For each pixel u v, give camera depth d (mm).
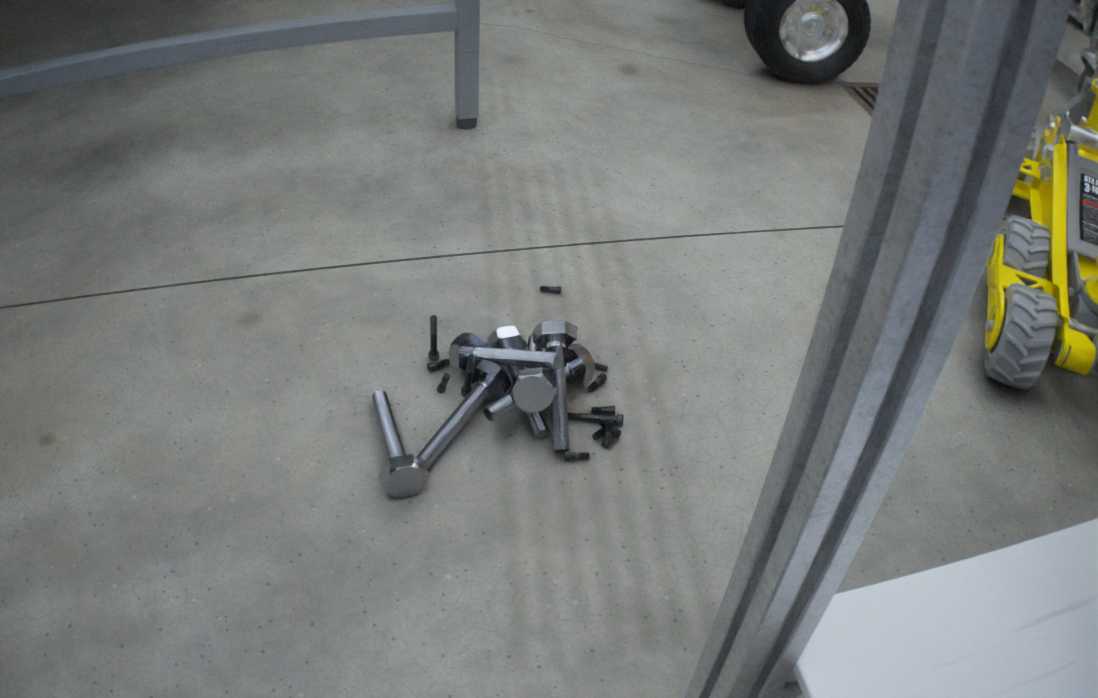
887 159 315
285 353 1066
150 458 930
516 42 1784
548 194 1349
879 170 320
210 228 1255
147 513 874
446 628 803
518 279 1191
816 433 416
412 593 829
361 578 838
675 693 761
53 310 1106
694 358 1092
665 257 1243
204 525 870
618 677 772
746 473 959
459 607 821
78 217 1273
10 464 904
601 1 1996
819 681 523
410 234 1257
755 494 937
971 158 299
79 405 981
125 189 1333
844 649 540
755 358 1097
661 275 1212
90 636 757
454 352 1028
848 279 354
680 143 1491
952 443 1000
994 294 1094
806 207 1365
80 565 816
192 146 1435
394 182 1359
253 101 1561
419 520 894
